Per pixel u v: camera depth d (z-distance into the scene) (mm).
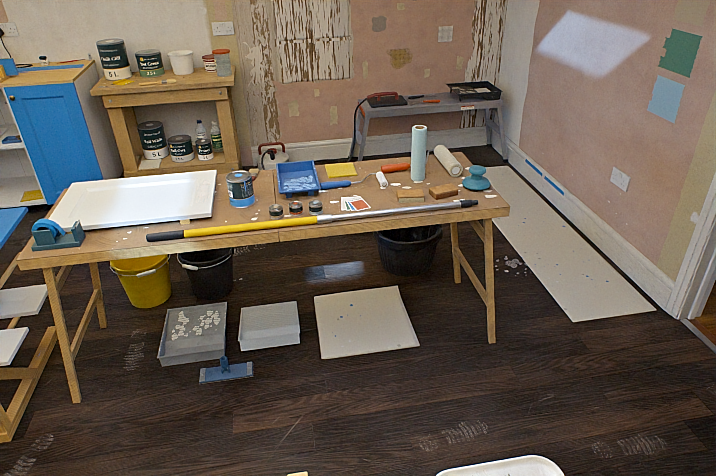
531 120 3771
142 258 2821
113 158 3829
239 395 2215
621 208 2877
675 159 2447
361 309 2656
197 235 1877
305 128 4170
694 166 2339
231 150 3755
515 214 3457
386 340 2460
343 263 3030
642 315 2579
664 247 2582
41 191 3543
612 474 1863
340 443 2001
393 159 2434
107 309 2727
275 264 3039
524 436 2006
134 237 1897
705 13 2190
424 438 2010
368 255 3094
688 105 2335
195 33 3680
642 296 2702
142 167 3695
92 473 1920
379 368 2325
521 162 3959
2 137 3515
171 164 3746
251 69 3868
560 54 3304
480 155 4308
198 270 2638
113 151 3847
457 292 2773
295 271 2974
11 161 3879
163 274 2687
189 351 2441
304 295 2785
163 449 1999
